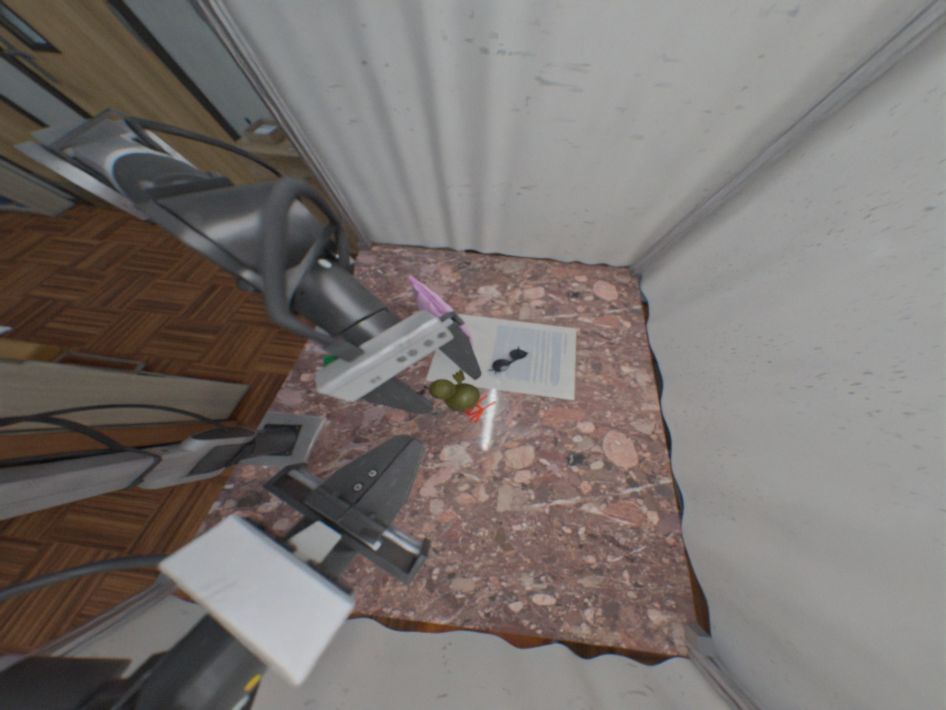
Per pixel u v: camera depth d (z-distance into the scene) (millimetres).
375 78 354
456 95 368
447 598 372
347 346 108
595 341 593
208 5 285
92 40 971
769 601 294
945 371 217
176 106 1176
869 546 236
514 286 668
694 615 371
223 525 101
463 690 282
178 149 1407
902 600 218
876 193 280
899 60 277
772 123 357
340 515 144
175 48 960
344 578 379
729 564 341
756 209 399
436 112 386
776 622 287
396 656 319
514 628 359
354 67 347
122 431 847
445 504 428
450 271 686
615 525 421
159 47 957
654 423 505
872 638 222
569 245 649
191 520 1070
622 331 609
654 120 365
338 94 380
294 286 124
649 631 362
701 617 975
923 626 205
